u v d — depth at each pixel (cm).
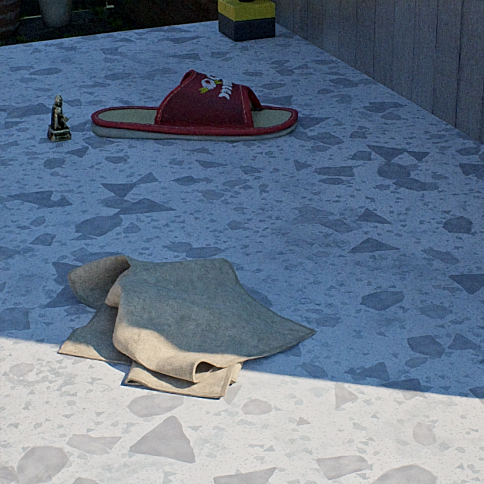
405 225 114.5
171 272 96.7
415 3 143.8
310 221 115.4
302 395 86.8
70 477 77.5
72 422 83.5
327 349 92.9
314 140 136.3
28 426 83.0
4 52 172.3
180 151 133.3
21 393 87.0
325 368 90.3
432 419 83.6
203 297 95.5
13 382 88.4
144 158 131.4
